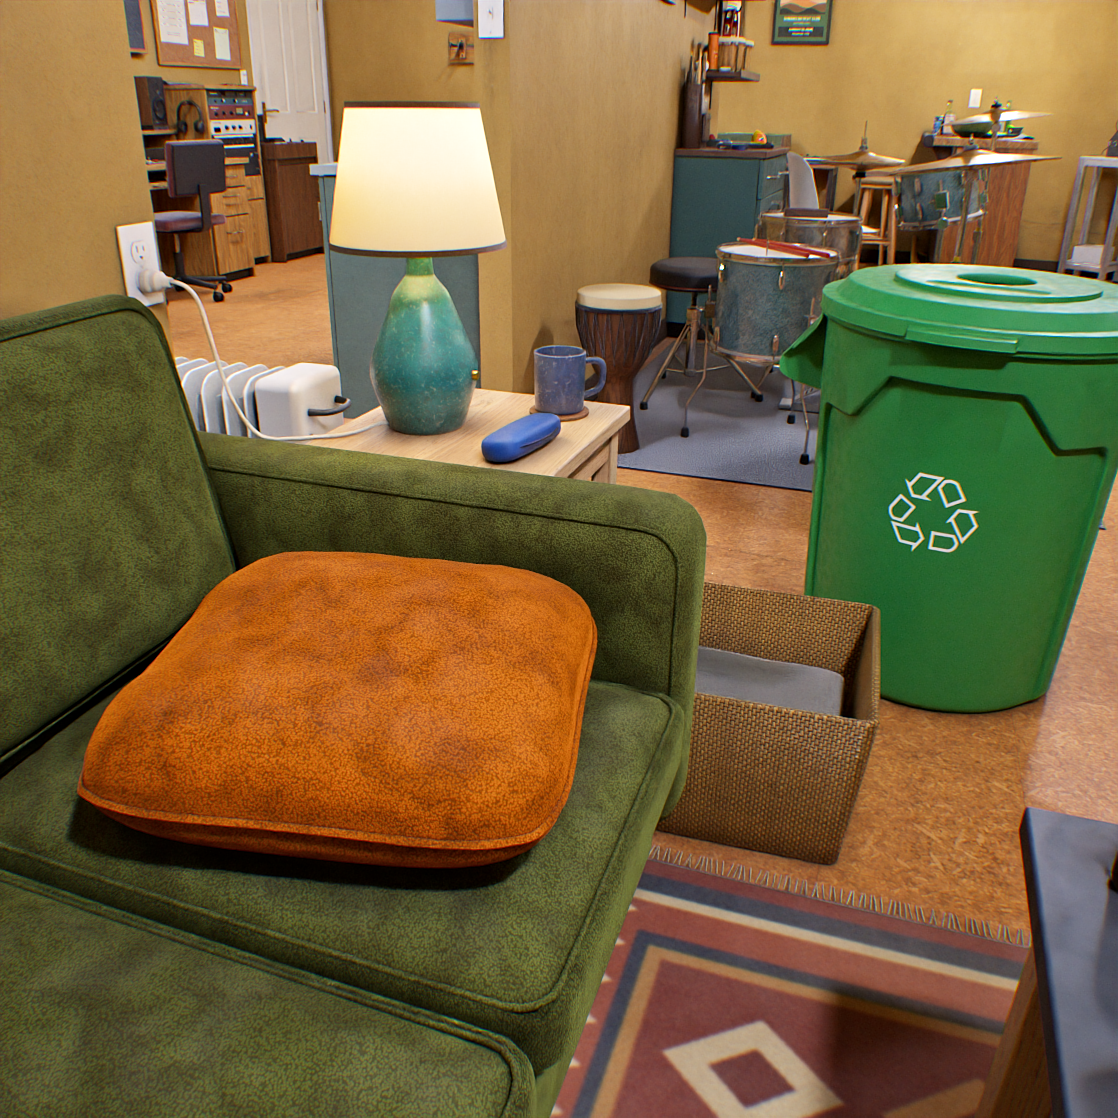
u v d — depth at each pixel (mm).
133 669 1053
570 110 2937
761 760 1337
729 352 2952
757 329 2877
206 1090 609
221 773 737
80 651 940
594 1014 1154
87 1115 592
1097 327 1423
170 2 6098
